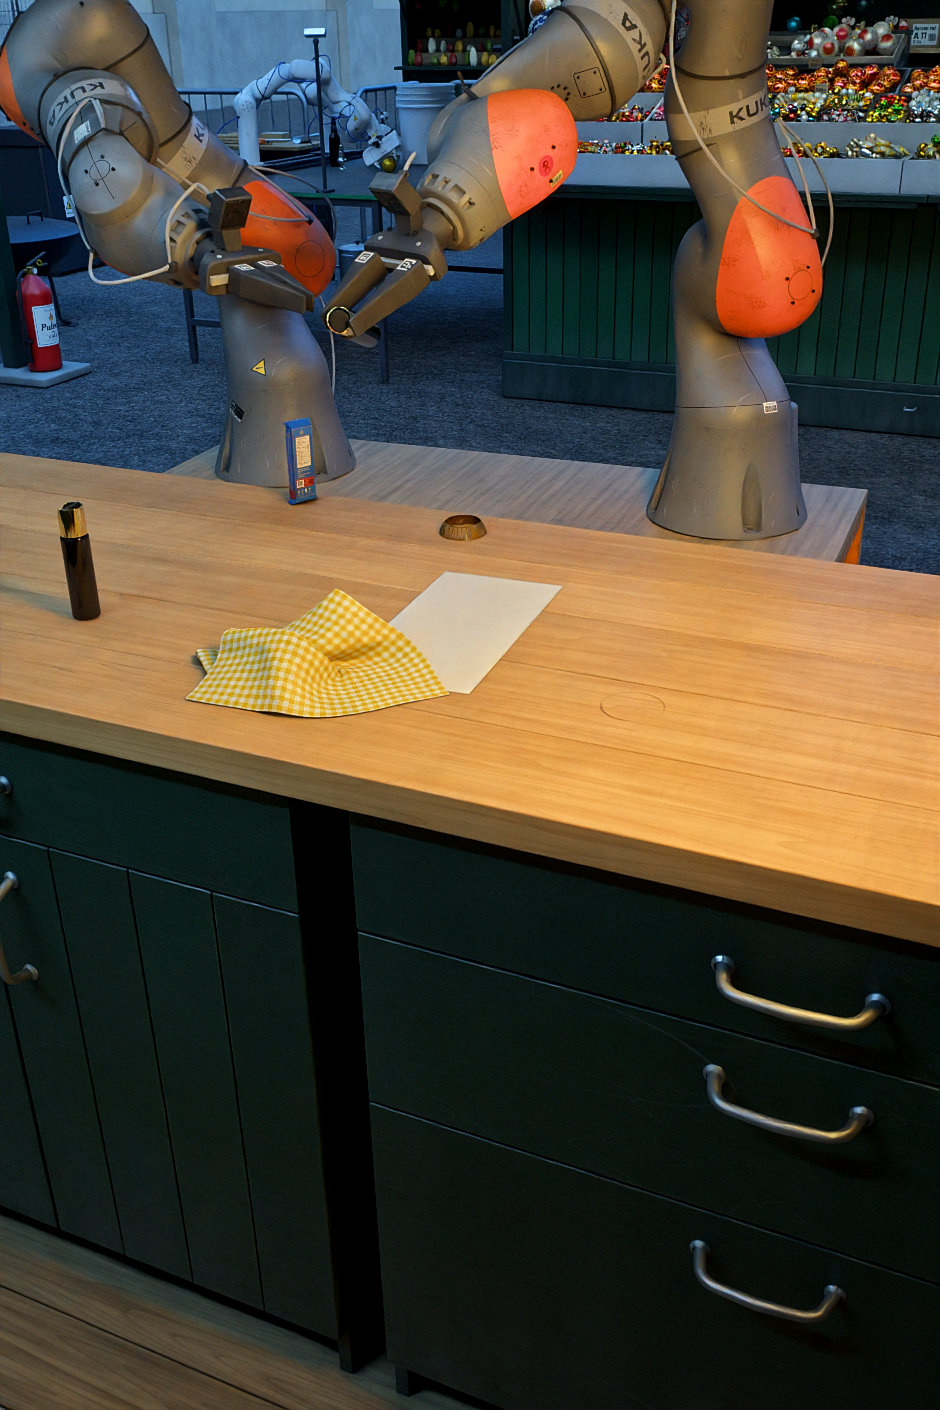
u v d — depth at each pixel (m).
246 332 2.214
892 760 1.208
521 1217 1.394
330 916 1.402
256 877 1.347
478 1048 1.317
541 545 1.712
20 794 1.445
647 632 1.467
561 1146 1.326
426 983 1.309
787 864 1.065
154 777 1.348
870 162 4.719
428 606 1.542
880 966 1.087
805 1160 1.204
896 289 5.091
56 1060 1.625
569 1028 1.256
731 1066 1.194
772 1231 1.259
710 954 1.153
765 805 1.144
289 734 1.275
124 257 1.657
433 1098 1.374
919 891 1.029
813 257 1.819
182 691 1.361
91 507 1.884
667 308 5.485
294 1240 1.576
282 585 1.610
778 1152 1.213
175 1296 1.786
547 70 1.609
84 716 1.319
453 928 1.264
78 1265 1.834
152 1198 1.663
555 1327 1.445
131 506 1.884
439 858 1.235
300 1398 1.650
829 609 1.513
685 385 1.975
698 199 1.824
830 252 5.134
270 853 1.324
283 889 1.338
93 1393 1.662
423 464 2.349
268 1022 1.432
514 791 1.173
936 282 5.025
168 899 1.416
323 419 2.260
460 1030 1.317
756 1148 1.222
